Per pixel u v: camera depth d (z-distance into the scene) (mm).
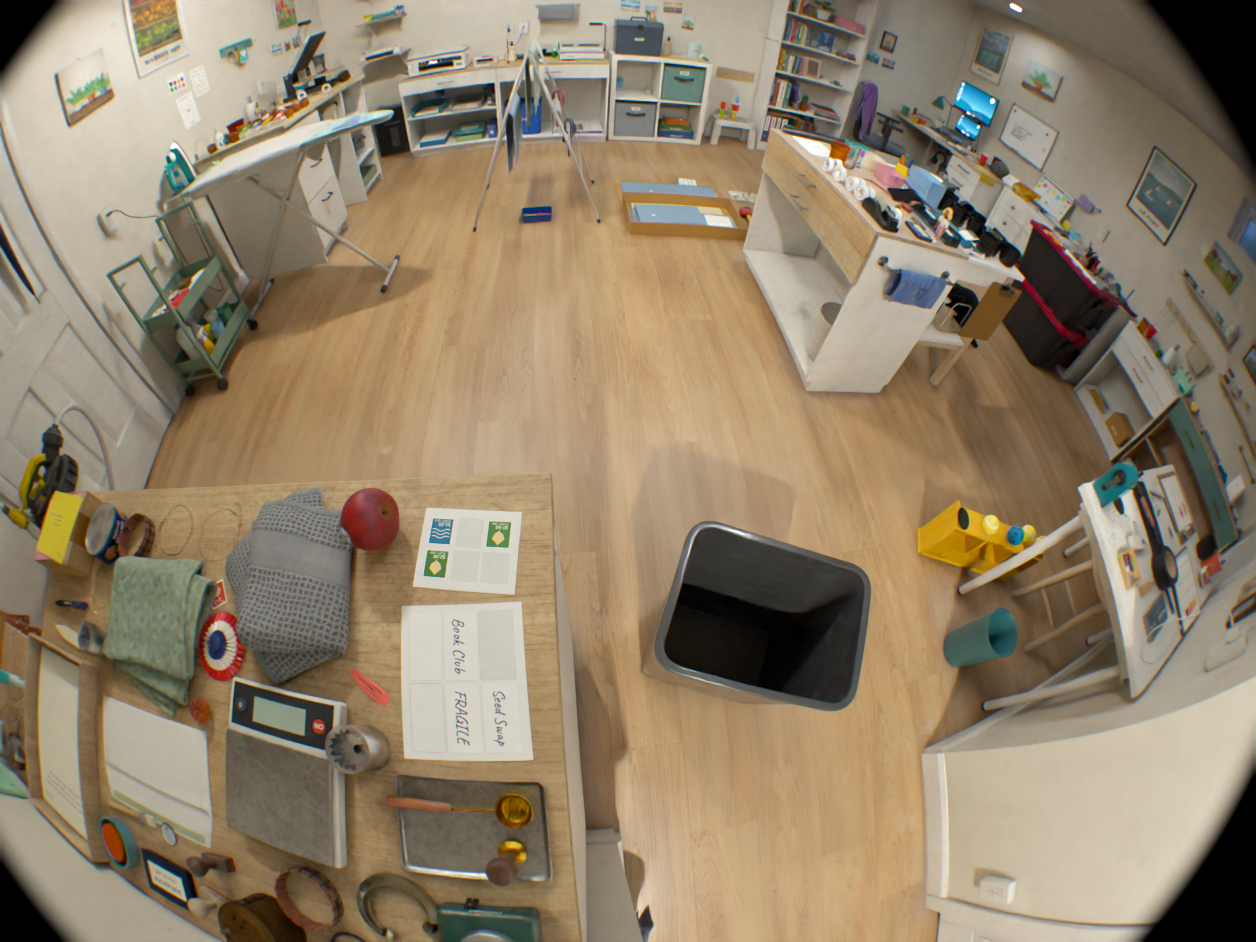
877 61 2410
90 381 973
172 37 673
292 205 1541
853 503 1444
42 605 635
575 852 369
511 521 449
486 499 461
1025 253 1805
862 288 1235
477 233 2214
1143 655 416
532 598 410
